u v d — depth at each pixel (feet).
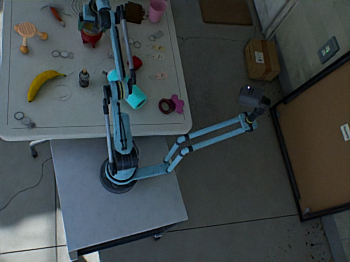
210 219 6.776
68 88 4.417
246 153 7.622
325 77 6.885
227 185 7.177
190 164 7.138
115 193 4.473
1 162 6.134
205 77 8.164
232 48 8.779
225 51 8.672
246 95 3.542
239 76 8.466
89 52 4.722
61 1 4.938
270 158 7.743
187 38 8.500
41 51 4.525
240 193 7.185
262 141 7.871
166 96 4.776
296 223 7.261
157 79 4.850
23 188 6.060
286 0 8.214
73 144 4.600
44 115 4.185
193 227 6.617
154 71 4.890
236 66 8.571
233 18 9.157
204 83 8.084
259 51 8.364
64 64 4.541
